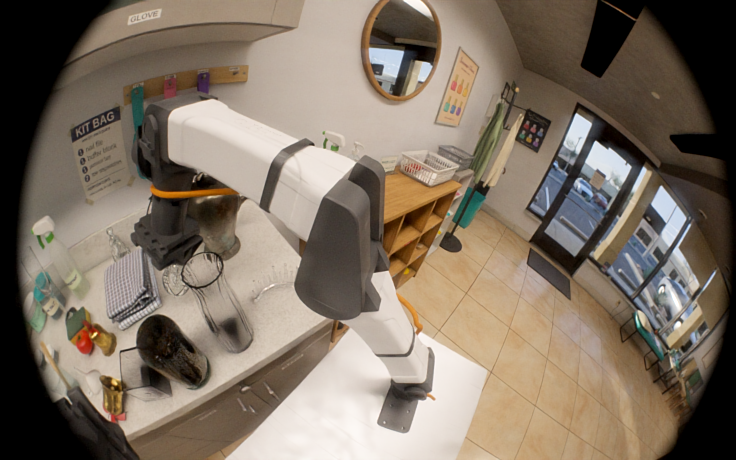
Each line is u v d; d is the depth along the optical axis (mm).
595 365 1401
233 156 140
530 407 1089
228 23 186
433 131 1392
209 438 402
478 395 422
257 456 233
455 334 1528
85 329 157
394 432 337
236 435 569
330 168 151
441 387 430
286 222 162
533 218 2804
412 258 1535
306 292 182
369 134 985
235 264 489
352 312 184
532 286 2201
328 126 789
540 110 2164
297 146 149
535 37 1047
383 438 323
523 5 680
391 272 1387
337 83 681
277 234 608
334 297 177
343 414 348
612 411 909
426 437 334
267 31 281
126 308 244
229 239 473
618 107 1066
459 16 774
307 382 382
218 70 359
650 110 571
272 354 365
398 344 246
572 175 2260
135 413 144
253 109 529
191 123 124
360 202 136
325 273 161
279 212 160
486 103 1779
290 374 582
